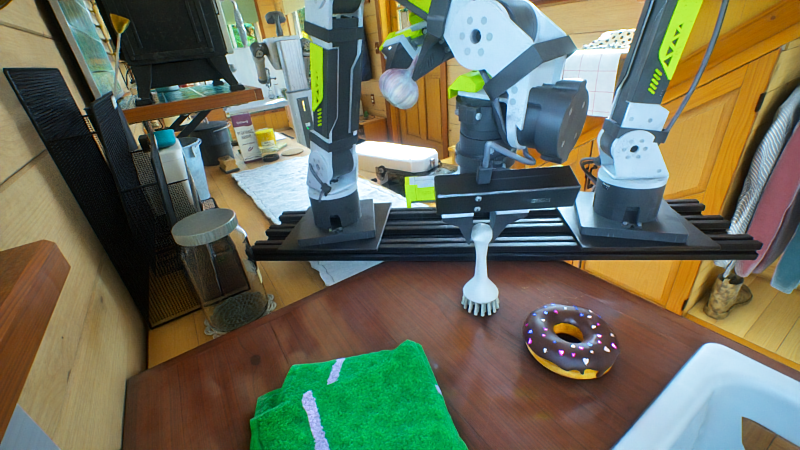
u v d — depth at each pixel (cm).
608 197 55.7
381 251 60.8
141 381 43.8
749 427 36.0
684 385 34.9
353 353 44.2
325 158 57.3
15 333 18.5
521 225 61.9
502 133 32.4
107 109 57.1
